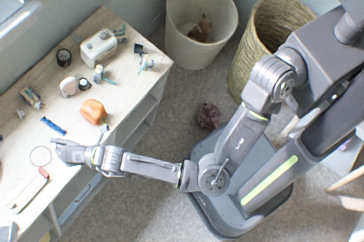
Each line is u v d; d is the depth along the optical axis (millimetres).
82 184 1619
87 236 1862
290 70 1025
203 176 1123
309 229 2102
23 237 1496
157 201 1996
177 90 2274
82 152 1174
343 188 2241
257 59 1942
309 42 1046
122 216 1931
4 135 1342
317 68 1027
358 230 1842
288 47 1082
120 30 1581
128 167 1129
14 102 1395
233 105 2311
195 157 1859
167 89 2263
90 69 1507
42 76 1455
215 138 1920
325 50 1046
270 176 1472
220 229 1820
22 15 1214
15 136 1348
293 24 2116
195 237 1963
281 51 1065
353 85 1012
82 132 1402
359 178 2289
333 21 1094
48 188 1302
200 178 1126
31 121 1380
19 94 1410
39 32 1392
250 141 1095
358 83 990
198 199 1870
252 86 1056
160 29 2420
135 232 1914
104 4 1685
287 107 2382
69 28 1514
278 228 2069
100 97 1470
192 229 1976
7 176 1291
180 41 2122
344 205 2200
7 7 1210
